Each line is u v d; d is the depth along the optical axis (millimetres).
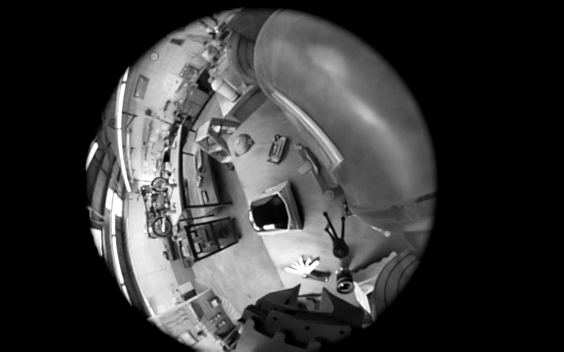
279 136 283
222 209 1848
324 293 65
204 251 1399
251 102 478
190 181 2942
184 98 2281
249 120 368
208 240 1269
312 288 200
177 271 2688
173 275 2457
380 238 131
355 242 165
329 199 198
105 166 1469
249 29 55
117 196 2417
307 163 183
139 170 3832
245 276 1478
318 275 198
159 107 2287
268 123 317
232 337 1297
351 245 169
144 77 1066
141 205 2756
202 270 2555
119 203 2595
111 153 1787
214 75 785
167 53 926
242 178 365
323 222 215
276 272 1170
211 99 2805
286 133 281
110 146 1629
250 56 108
